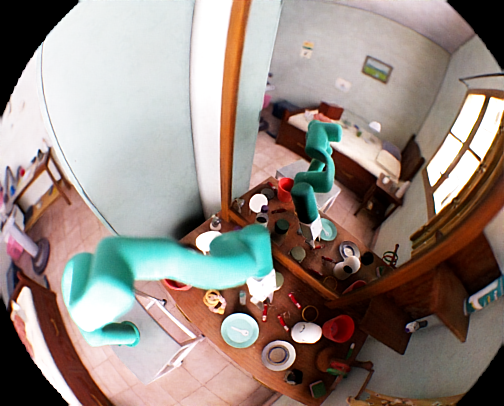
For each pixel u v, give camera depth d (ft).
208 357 2.903
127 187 1.789
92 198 1.381
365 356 1.730
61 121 0.614
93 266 0.550
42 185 3.113
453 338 0.543
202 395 2.148
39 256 2.173
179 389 2.108
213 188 2.700
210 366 2.755
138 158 1.708
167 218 2.795
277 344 1.605
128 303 0.602
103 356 1.863
